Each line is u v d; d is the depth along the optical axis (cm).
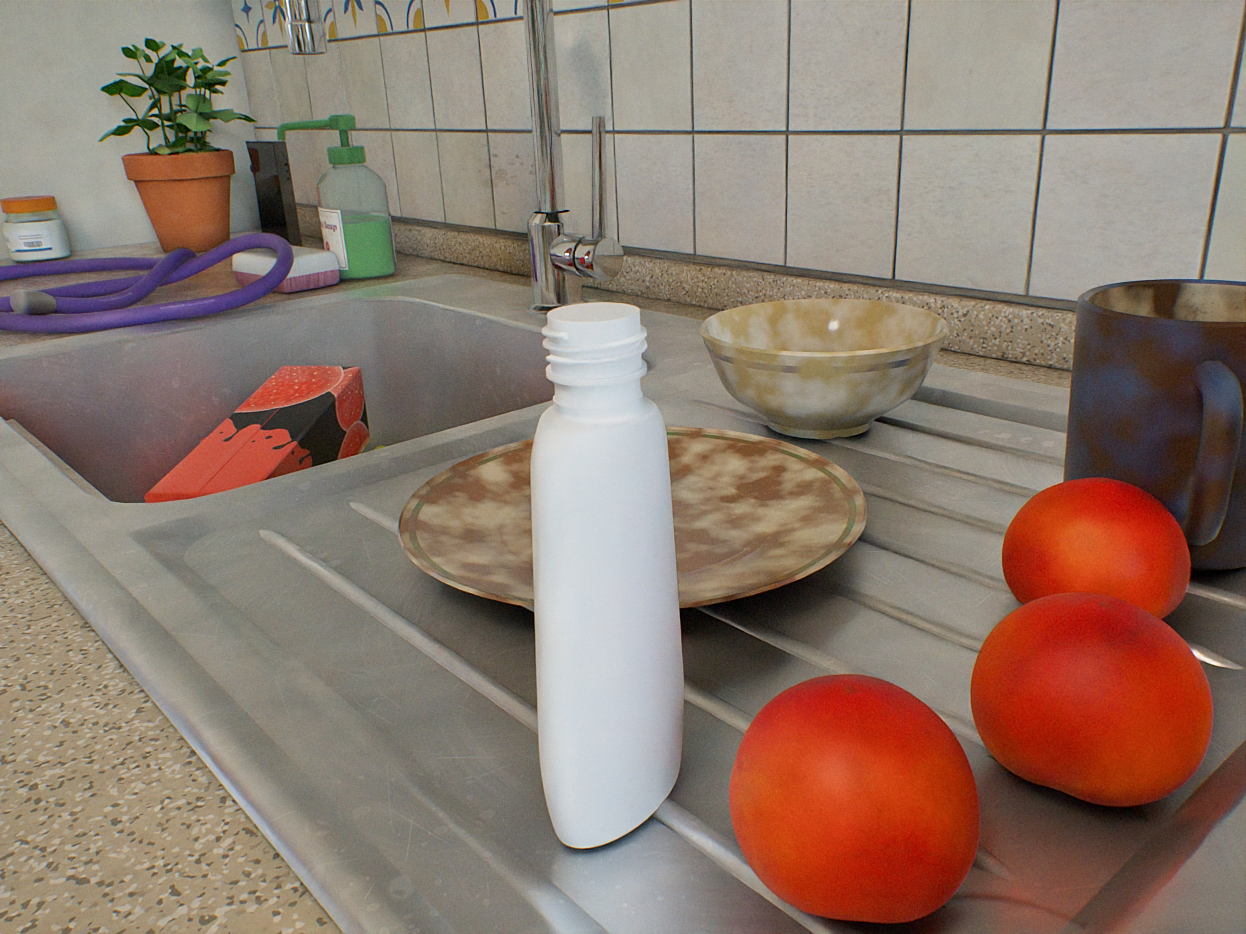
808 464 47.3
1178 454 37.2
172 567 42.6
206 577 43.0
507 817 28.0
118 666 36.0
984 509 45.8
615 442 23.4
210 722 31.6
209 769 30.2
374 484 52.2
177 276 106.9
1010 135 64.3
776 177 78.9
